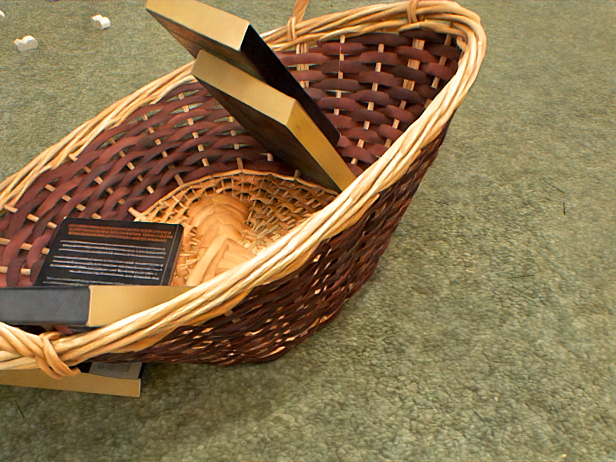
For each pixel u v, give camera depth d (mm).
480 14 992
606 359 542
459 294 594
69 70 885
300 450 487
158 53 916
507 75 865
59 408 515
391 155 399
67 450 489
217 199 656
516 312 579
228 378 533
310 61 691
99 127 707
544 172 719
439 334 562
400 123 630
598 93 831
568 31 950
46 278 567
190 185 684
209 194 670
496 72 870
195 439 494
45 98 836
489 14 991
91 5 1027
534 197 689
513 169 723
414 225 660
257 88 532
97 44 937
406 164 407
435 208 678
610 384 525
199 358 465
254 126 602
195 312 364
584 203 681
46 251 616
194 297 362
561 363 540
